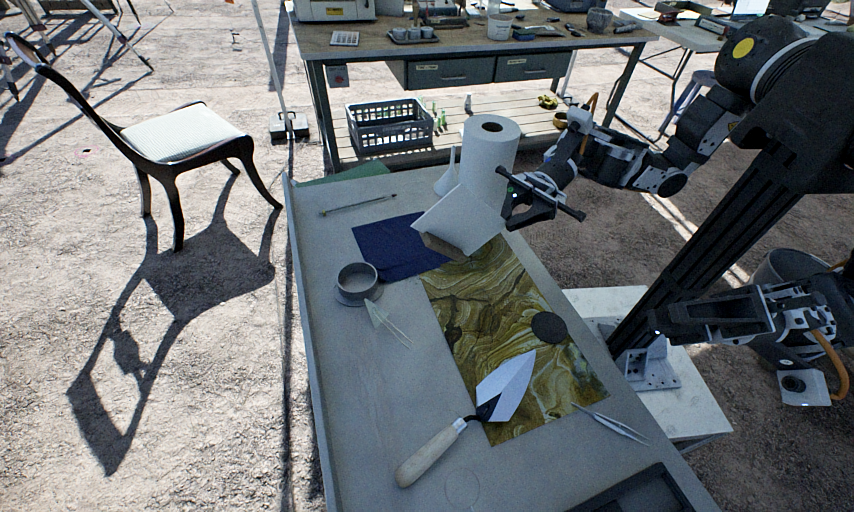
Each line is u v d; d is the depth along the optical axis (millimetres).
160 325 1434
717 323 339
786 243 2090
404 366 586
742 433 1325
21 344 1338
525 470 497
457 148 2119
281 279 1633
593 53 4145
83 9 3666
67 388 1247
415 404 546
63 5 3596
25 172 1988
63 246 1662
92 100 2563
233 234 1797
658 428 551
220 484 1096
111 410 1211
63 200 1864
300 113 2555
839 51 419
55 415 1187
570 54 1876
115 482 1078
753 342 374
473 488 478
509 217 569
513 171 2373
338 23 1680
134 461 1118
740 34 553
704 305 347
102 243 1692
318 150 2354
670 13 2340
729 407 1388
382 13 1819
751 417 1369
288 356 1388
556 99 2625
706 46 2149
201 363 1343
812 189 462
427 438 515
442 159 2079
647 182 656
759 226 584
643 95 3419
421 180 933
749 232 593
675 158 677
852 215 2336
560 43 1779
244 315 1494
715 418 876
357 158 1968
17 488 1051
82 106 1184
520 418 543
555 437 530
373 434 513
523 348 623
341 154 1983
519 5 2180
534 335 643
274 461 1148
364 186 897
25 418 1175
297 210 818
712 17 2389
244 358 1369
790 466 1260
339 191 876
